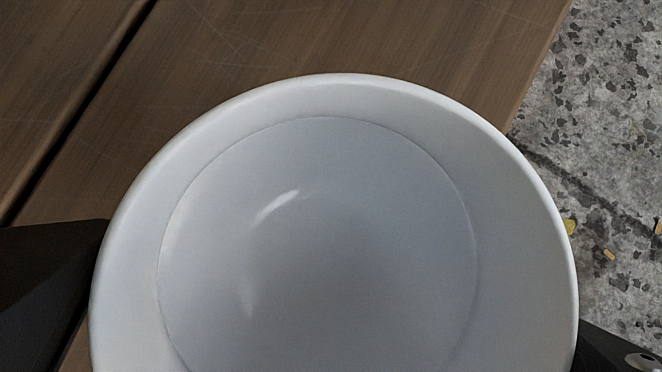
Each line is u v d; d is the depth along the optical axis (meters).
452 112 0.098
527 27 0.239
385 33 0.239
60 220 0.224
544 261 0.106
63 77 0.236
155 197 0.099
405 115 0.105
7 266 0.082
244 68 0.236
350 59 0.237
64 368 0.213
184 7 0.241
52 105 0.233
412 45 0.238
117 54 0.245
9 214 0.230
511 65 0.236
